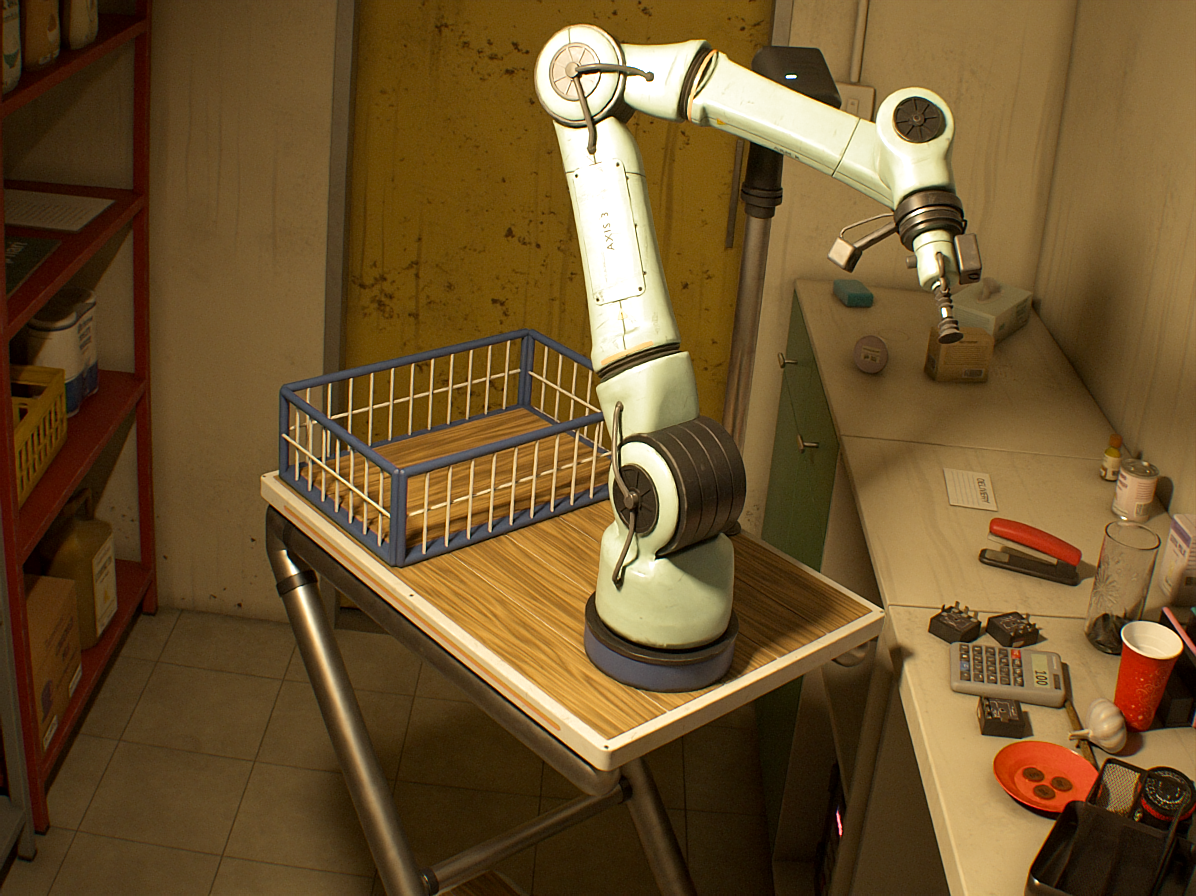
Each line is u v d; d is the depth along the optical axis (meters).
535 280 3.308
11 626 2.534
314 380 1.952
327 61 3.071
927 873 2.113
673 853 2.146
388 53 3.148
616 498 1.599
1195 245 2.303
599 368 1.609
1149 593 2.072
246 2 3.030
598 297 1.610
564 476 2.026
